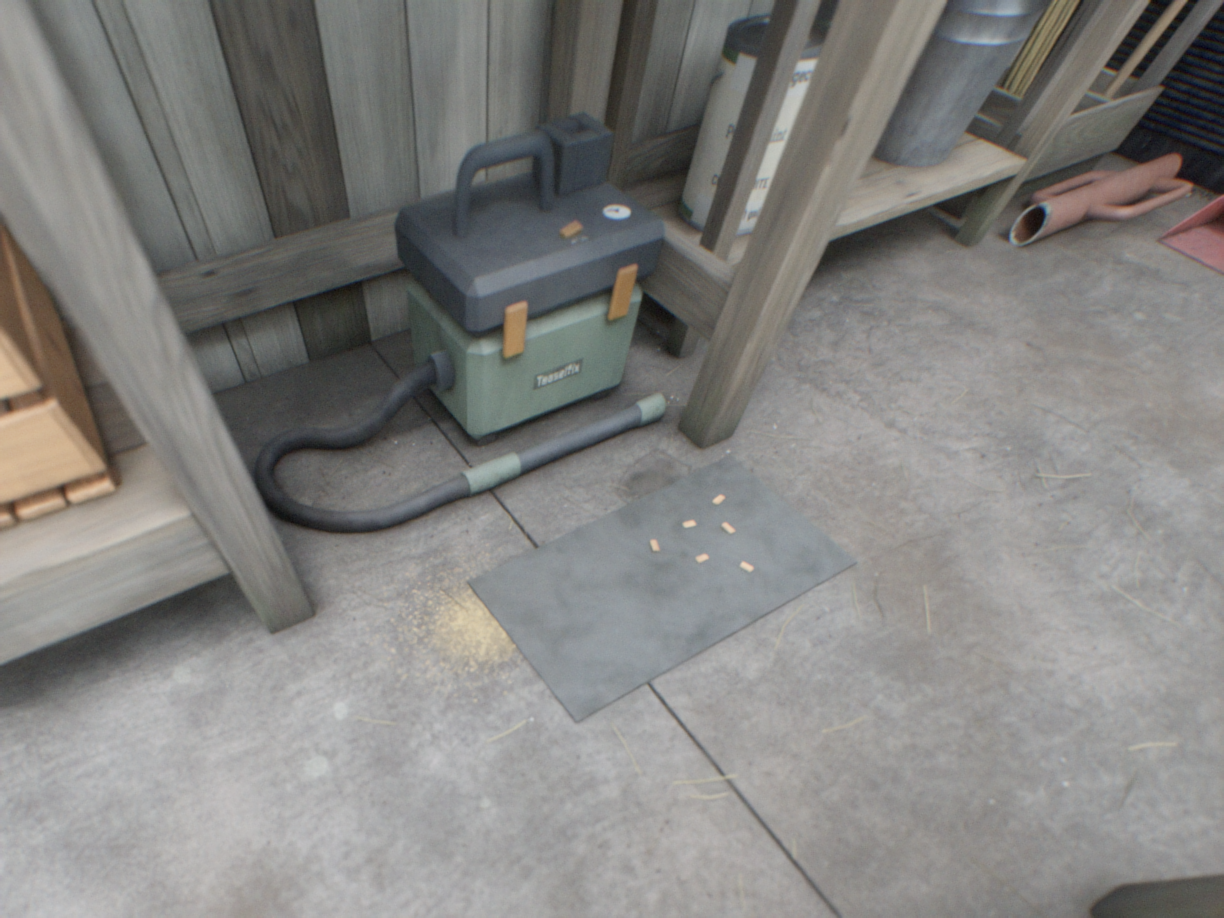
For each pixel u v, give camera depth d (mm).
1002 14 798
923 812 599
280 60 658
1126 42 1167
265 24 630
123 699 674
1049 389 900
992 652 685
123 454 555
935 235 1114
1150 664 675
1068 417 872
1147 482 808
